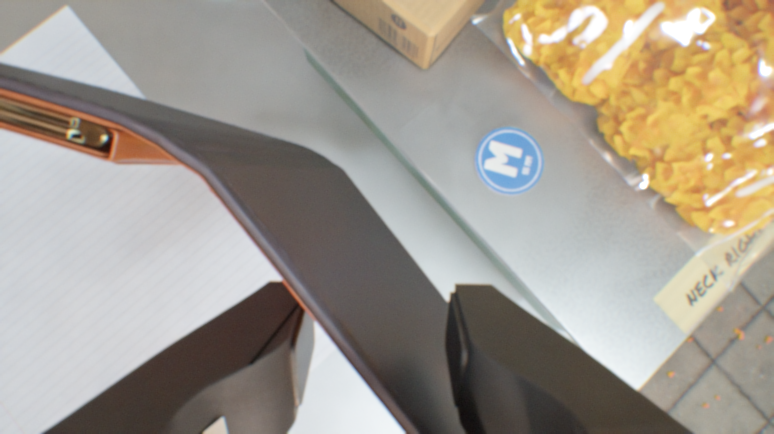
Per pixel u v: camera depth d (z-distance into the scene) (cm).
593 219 20.9
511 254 20.5
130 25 29.8
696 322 20.4
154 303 27.2
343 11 21.9
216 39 29.9
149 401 6.2
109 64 29.3
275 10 21.8
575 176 21.2
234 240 28.0
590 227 20.9
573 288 20.4
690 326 20.3
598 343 20.1
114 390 6.4
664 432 5.9
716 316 111.2
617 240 20.8
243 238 28.0
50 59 29.2
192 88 29.3
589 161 21.3
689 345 109.9
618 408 6.3
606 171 21.3
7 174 27.9
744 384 109.1
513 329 8.1
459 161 21.1
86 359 26.6
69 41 29.4
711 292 20.6
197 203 28.2
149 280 27.4
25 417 25.9
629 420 6.1
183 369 6.8
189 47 29.7
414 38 19.4
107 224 27.8
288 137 29.1
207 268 27.6
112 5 29.9
